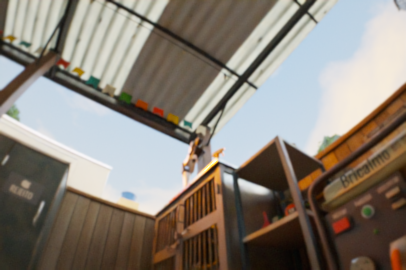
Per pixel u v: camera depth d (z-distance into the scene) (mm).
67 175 1164
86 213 1405
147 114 3090
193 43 2509
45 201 891
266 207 1213
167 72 2775
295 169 1146
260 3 2228
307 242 619
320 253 960
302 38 2527
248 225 1033
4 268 584
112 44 2444
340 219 515
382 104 974
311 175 1242
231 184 1164
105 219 1459
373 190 474
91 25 2260
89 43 2378
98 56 2507
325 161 1194
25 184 868
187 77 2821
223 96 2934
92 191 3498
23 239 716
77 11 2108
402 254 252
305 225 657
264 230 798
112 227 1452
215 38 2491
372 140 518
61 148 3549
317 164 1127
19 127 3147
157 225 1571
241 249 848
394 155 468
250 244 888
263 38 2508
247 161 1089
